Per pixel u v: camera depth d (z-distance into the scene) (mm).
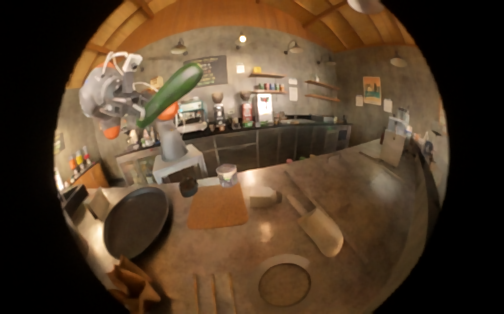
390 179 256
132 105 121
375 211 178
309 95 2110
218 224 257
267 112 1903
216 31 1296
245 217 279
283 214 281
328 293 61
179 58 1355
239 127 1573
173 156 679
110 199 237
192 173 1576
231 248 197
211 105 1904
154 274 85
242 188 401
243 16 1219
